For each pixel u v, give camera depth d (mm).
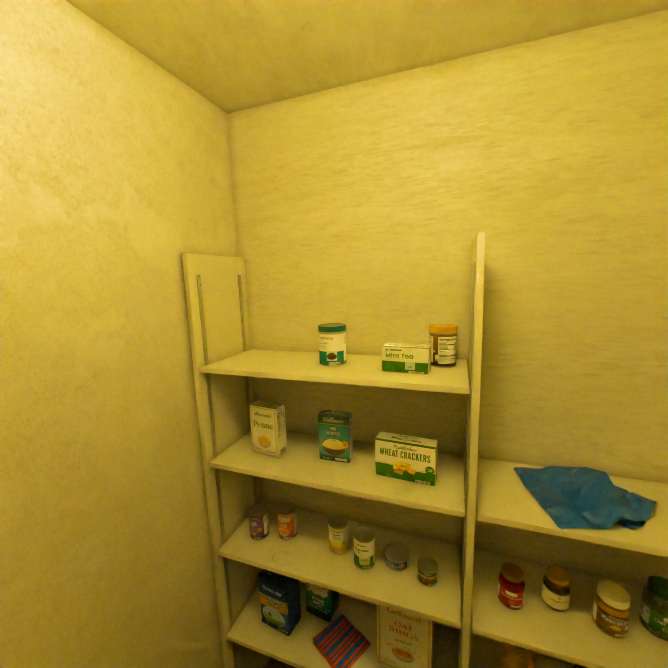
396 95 1088
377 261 1195
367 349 1260
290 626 1305
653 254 928
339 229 1224
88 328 829
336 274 1255
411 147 1097
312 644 1274
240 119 1289
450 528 1259
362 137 1145
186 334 1133
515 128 992
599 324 997
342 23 860
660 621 893
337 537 1211
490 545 1216
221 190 1281
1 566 677
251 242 1357
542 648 891
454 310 1132
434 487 1015
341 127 1164
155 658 1041
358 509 1383
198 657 1222
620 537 799
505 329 1087
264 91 1158
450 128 1050
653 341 959
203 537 1233
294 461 1188
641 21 861
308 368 1085
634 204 925
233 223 1354
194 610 1198
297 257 1298
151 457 1012
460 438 1193
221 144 1274
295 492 1480
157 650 1048
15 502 697
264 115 1253
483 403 1147
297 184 1251
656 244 922
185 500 1146
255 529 1294
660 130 882
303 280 1305
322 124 1184
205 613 1252
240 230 1366
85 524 833
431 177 1091
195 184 1154
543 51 940
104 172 856
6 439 681
